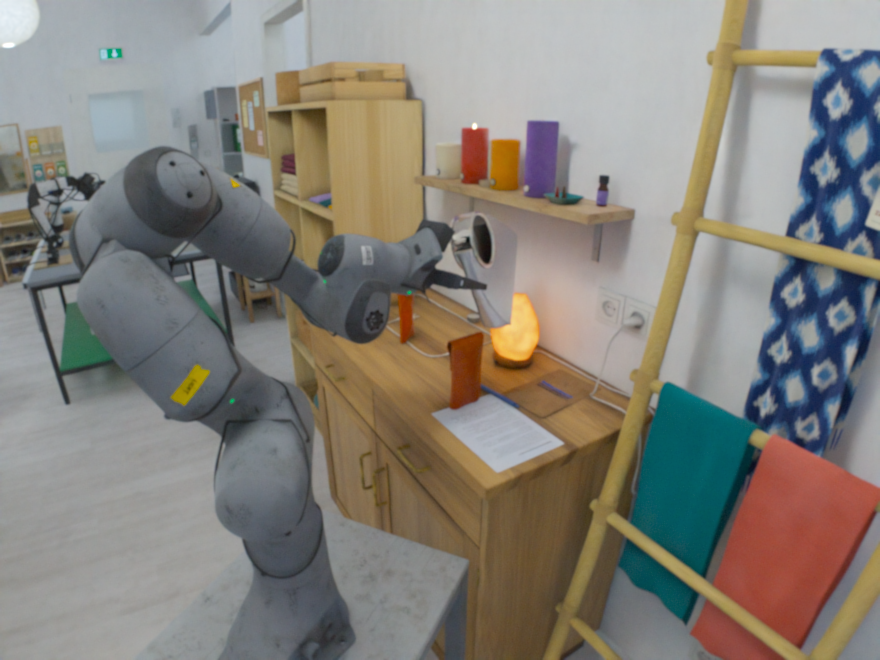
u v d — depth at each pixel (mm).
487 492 901
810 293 740
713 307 981
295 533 616
